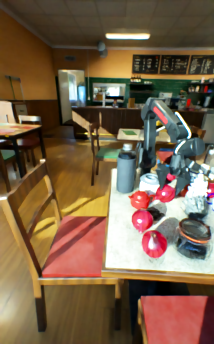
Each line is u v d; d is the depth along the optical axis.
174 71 5.849
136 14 3.506
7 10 3.563
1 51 3.435
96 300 1.005
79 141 4.553
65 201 1.939
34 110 4.788
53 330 0.881
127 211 0.667
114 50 5.723
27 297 1.014
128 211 0.668
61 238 0.869
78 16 3.673
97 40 5.099
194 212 0.594
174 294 1.038
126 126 4.500
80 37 4.904
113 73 6.011
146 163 0.876
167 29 4.197
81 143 4.364
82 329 0.885
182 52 5.646
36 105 4.888
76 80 9.079
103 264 0.453
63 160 3.174
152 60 5.749
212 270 0.447
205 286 1.104
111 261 0.461
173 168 0.609
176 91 6.139
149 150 0.866
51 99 5.888
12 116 3.054
